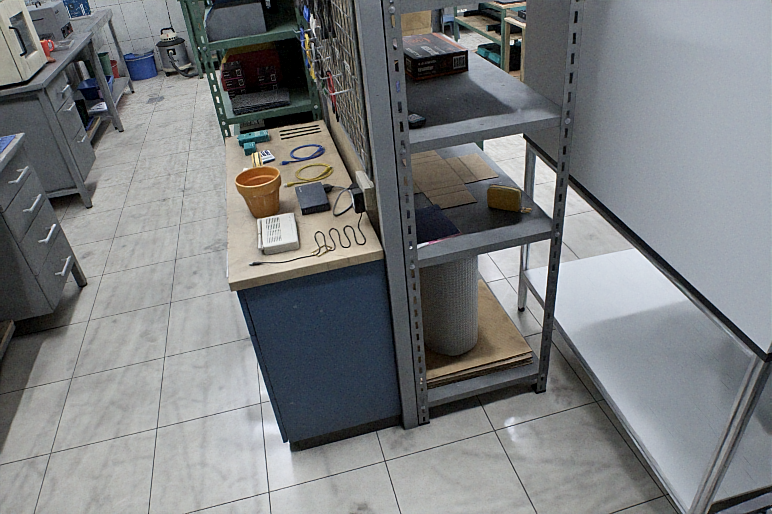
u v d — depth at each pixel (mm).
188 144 4489
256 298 1552
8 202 2251
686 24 1085
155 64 6362
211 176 3932
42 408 2224
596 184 1561
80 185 3600
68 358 2465
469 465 1846
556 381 2110
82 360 2446
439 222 1751
